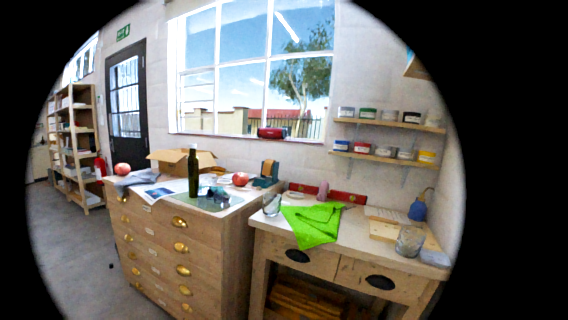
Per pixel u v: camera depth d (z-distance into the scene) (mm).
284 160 1244
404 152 826
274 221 790
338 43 879
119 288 1394
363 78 908
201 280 860
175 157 1152
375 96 904
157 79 1644
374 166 994
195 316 982
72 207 2729
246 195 936
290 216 835
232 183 1113
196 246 813
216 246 749
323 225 756
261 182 1064
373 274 616
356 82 930
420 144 852
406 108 845
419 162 808
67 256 1654
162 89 1637
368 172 1016
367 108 859
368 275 626
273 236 785
